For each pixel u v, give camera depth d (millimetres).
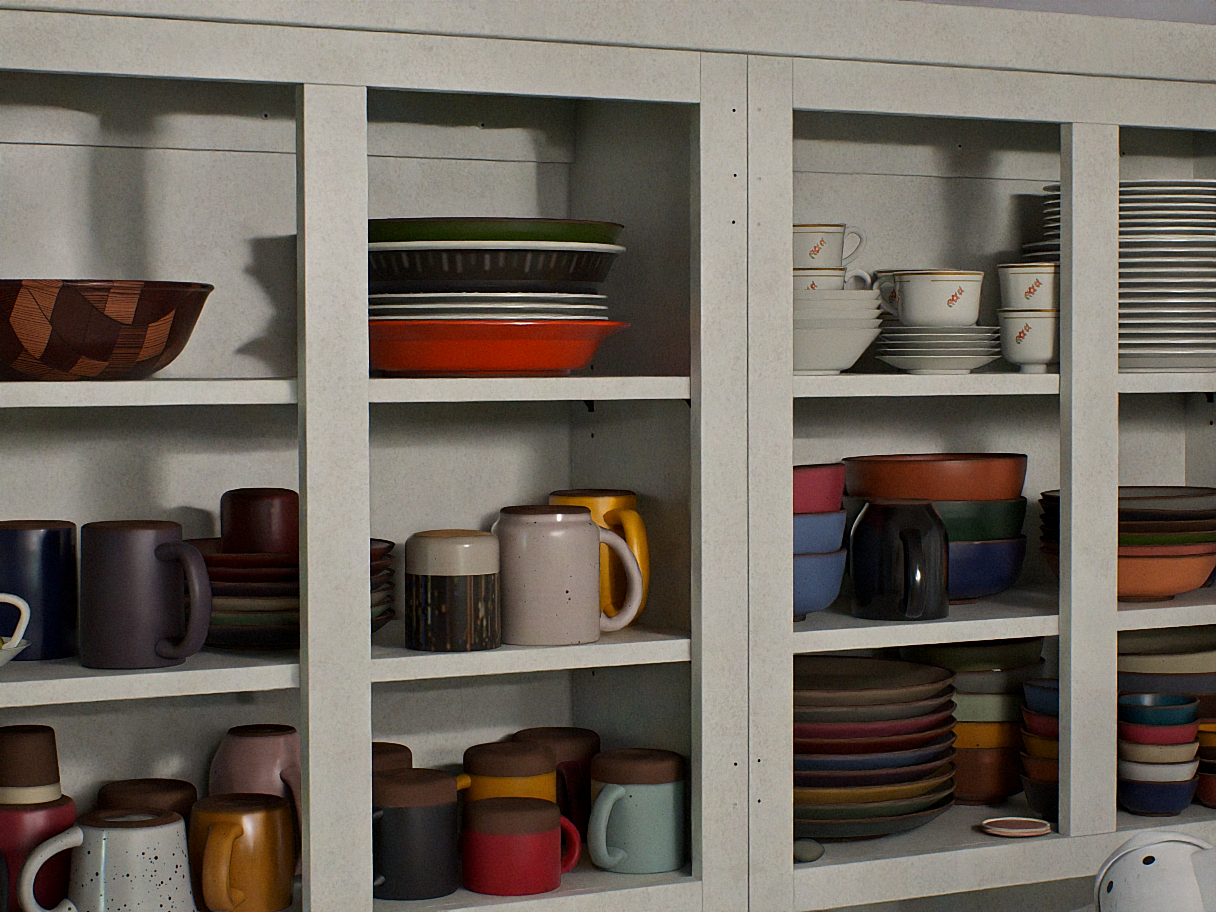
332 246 2015
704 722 2191
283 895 2077
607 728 2407
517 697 2440
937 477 2440
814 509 2306
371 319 2169
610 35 2111
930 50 2264
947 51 2272
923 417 2654
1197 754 2525
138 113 2233
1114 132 2382
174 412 2270
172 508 2272
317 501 2016
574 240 2163
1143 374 2434
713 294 2182
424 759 2396
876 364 2624
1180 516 2473
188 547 2001
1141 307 2518
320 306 2012
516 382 2119
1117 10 2385
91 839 1988
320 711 2022
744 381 2199
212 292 2283
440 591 2108
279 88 2295
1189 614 2471
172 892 1999
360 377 2030
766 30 2182
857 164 2591
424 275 2141
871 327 2309
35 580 2058
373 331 2152
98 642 2003
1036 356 2403
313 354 2010
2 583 2057
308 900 2027
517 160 2410
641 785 2217
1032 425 2722
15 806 2070
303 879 2036
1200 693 2591
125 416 2249
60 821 2082
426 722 2396
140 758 2265
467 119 2384
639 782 2217
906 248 2638
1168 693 2536
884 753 2313
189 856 2076
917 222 2643
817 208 2584
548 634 2151
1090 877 2782
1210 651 2590
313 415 2012
